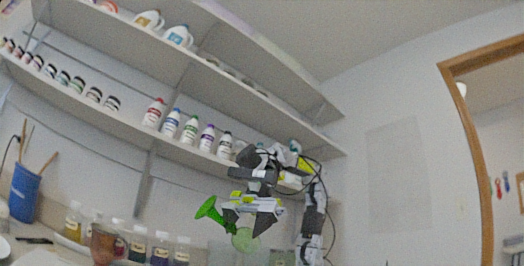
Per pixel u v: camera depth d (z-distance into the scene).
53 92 0.278
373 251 0.877
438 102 0.864
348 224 1.063
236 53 0.916
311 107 1.280
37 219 0.221
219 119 0.881
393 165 0.989
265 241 0.905
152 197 0.604
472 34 0.692
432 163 0.810
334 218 1.151
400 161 0.963
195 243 0.669
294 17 1.151
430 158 0.827
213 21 0.733
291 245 1.014
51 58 0.318
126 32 0.448
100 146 0.481
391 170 0.988
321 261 0.604
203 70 0.647
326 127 1.497
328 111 1.296
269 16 1.160
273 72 1.026
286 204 1.042
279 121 0.925
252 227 0.868
